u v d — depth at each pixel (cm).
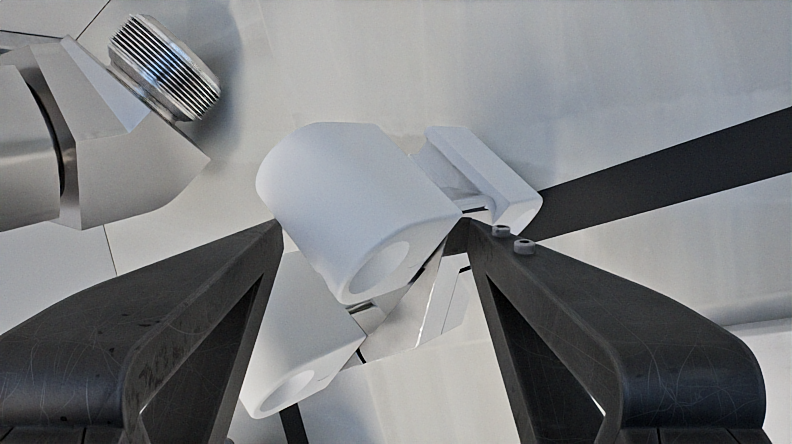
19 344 7.3
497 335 12.4
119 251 35.5
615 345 7.5
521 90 18.0
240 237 12.4
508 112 18.3
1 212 20.5
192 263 10.6
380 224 11.2
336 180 11.8
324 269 11.7
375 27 21.1
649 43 15.5
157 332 7.8
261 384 13.6
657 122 15.7
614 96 16.3
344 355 15.6
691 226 15.5
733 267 15.0
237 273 11.1
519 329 12.1
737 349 7.4
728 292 15.2
